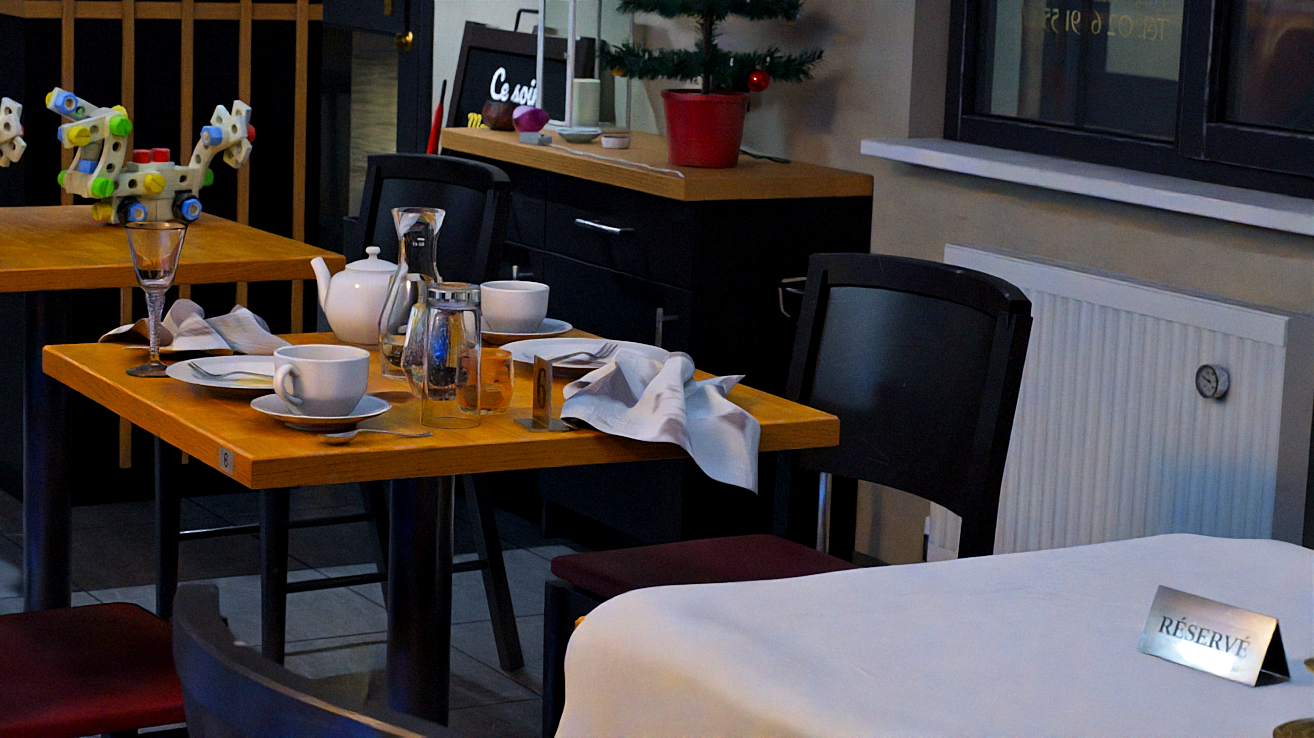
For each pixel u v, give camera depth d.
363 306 3.454
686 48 5.917
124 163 5.795
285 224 6.014
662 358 3.385
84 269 4.110
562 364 3.320
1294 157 4.428
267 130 5.958
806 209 5.287
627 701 2.178
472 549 5.660
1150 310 4.539
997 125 5.110
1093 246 4.810
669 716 2.129
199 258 4.230
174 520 4.832
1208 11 4.580
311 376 2.948
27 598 4.510
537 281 5.699
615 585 3.565
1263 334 4.316
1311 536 4.393
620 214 5.396
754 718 2.022
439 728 1.632
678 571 3.608
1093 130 4.924
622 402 3.113
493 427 3.026
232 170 5.932
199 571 5.396
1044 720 2.026
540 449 2.988
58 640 3.175
